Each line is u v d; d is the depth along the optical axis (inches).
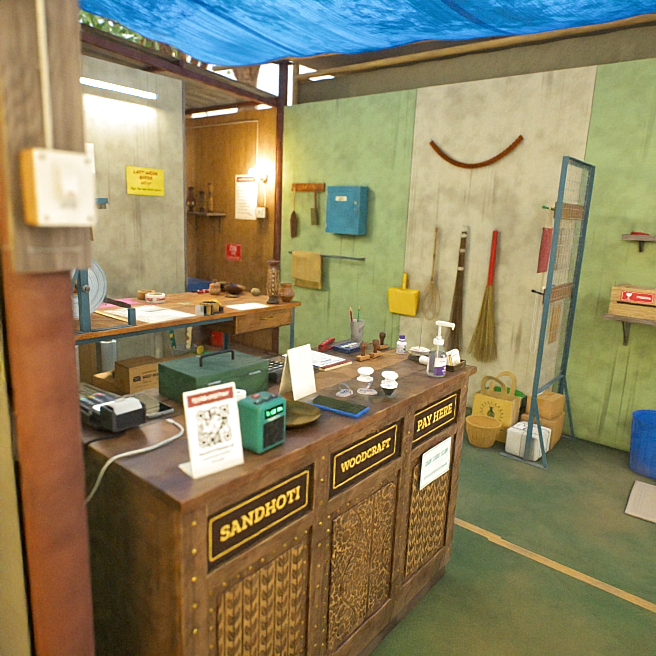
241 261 209.53
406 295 160.46
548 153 131.39
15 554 35.50
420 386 64.48
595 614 74.72
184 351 160.65
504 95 136.24
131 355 156.46
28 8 25.52
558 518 98.67
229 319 119.82
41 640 33.50
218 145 208.81
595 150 124.68
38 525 31.62
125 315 109.96
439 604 75.35
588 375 132.53
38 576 32.44
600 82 122.11
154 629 42.96
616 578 82.56
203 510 39.67
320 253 179.01
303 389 59.06
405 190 158.39
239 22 147.89
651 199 118.88
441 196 151.24
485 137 140.86
